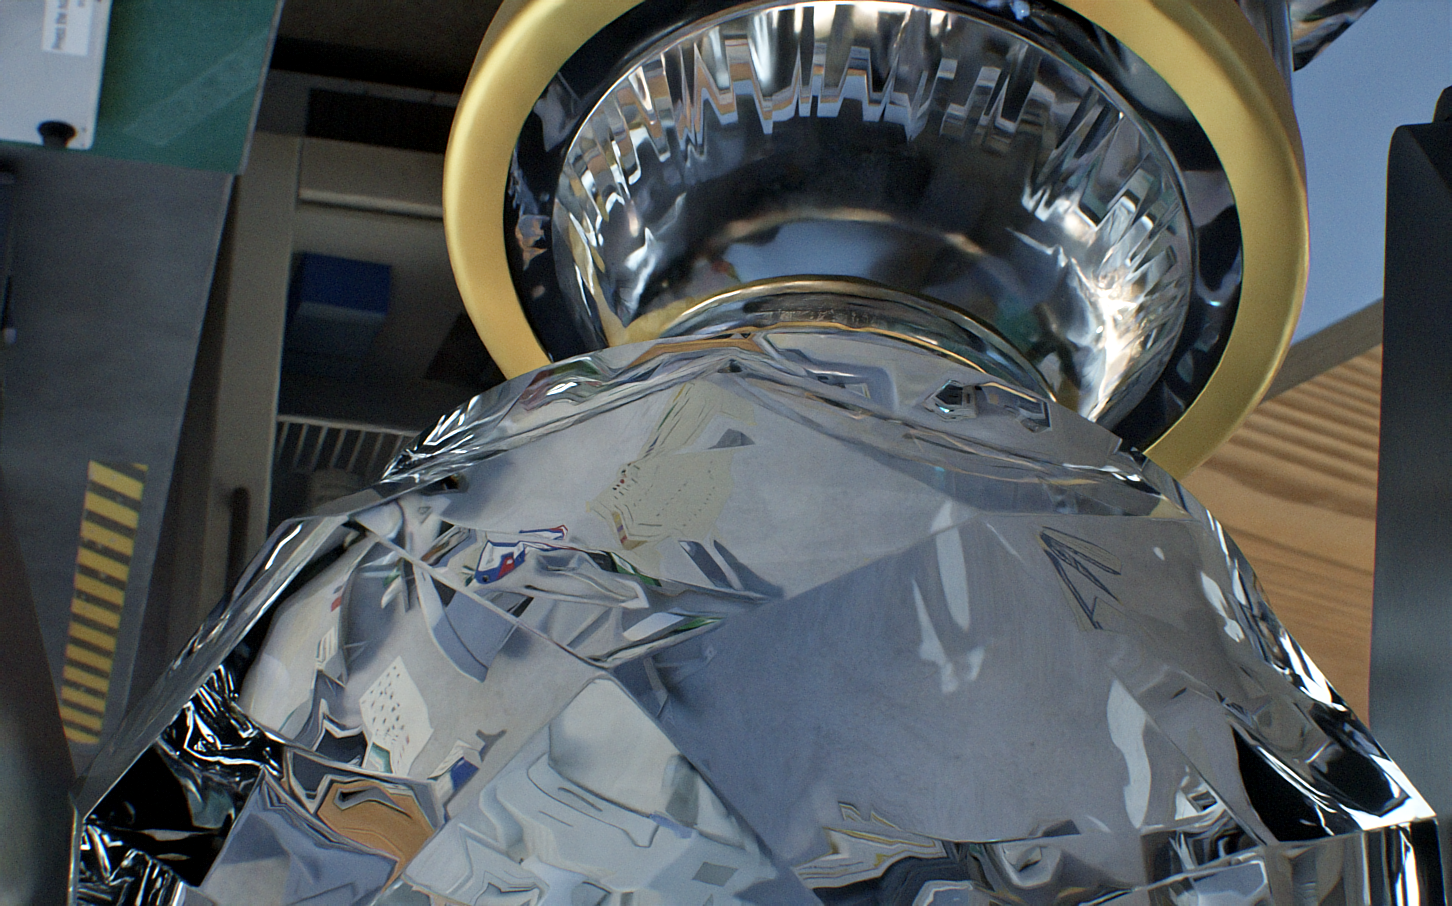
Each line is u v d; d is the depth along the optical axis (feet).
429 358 8.588
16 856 0.333
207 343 7.907
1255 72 0.450
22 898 0.334
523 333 0.506
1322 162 3.911
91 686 5.728
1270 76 0.458
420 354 8.563
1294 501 4.226
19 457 4.626
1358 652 4.857
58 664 5.606
